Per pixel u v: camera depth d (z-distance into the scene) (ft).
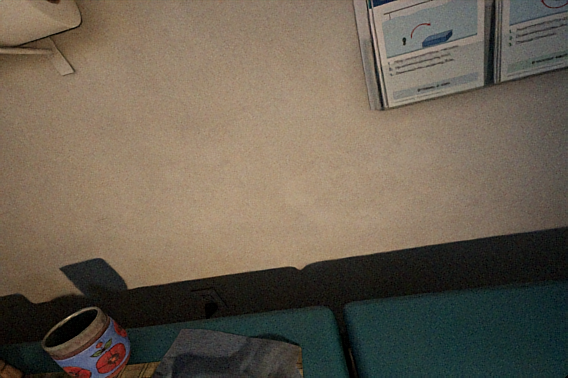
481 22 1.146
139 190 1.752
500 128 1.451
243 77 1.348
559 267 2.015
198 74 1.347
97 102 1.441
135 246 2.041
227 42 1.264
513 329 1.104
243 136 1.523
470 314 1.202
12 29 0.995
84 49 1.302
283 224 1.871
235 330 1.422
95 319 1.266
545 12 1.119
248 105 1.425
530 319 1.125
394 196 1.714
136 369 1.351
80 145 1.586
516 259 1.986
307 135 1.508
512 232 1.847
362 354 1.154
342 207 1.775
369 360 1.121
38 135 1.559
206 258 2.088
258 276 2.187
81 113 1.478
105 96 1.422
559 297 1.183
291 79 1.347
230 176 1.671
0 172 1.708
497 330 1.115
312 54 1.281
